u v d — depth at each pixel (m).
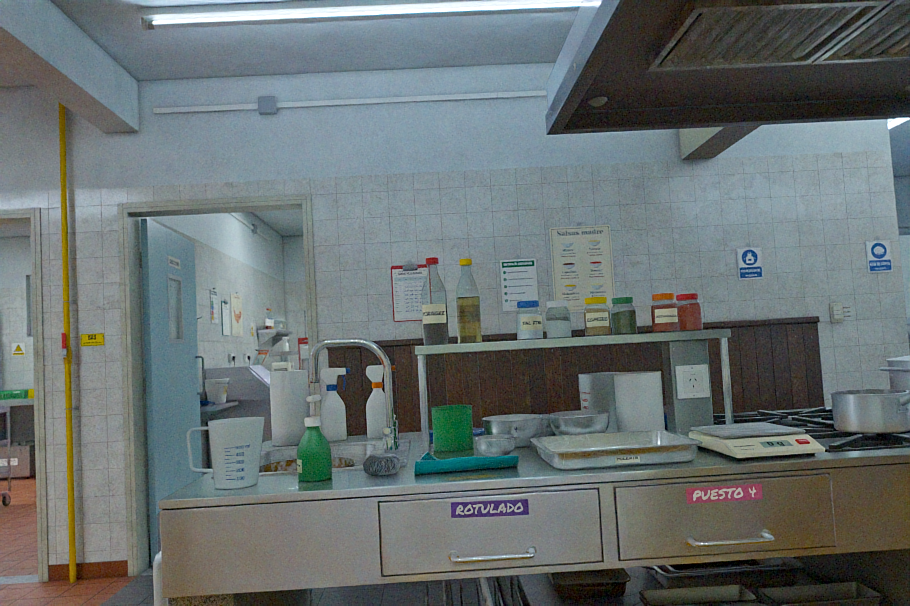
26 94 4.223
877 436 1.684
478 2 3.431
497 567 1.403
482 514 1.408
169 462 4.534
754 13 1.837
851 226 4.307
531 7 3.441
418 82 4.290
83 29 3.561
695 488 1.423
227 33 3.694
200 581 1.390
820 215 4.306
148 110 4.236
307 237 4.206
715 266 4.269
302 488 1.438
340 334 4.184
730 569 2.004
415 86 4.288
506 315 4.217
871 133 4.346
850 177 4.325
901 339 4.272
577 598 1.992
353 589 3.618
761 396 4.214
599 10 1.813
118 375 4.135
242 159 4.233
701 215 4.286
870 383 4.250
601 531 1.419
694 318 1.924
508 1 3.437
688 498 1.421
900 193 8.139
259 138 4.243
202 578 1.391
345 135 4.258
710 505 1.422
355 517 1.406
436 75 4.296
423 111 4.280
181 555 1.392
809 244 4.293
